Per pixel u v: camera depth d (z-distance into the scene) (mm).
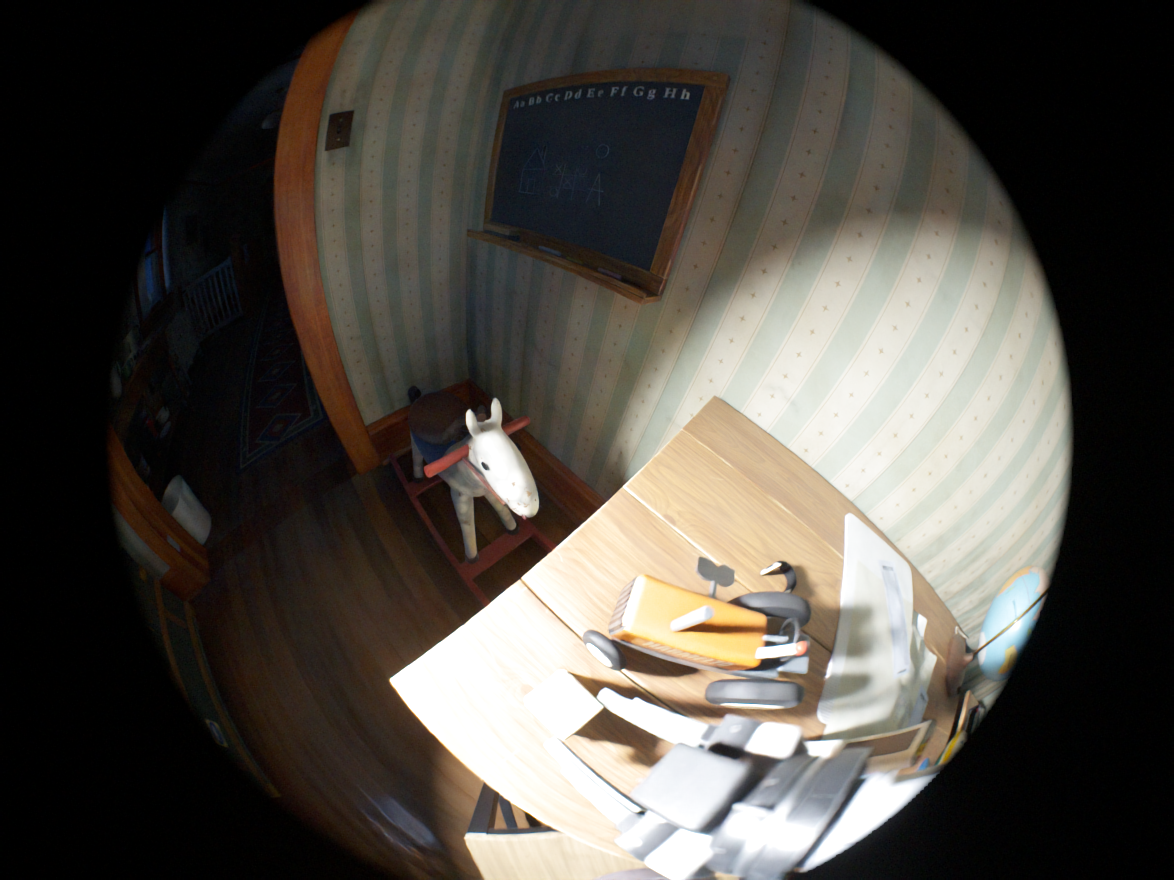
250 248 1541
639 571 269
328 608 622
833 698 166
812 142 197
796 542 324
